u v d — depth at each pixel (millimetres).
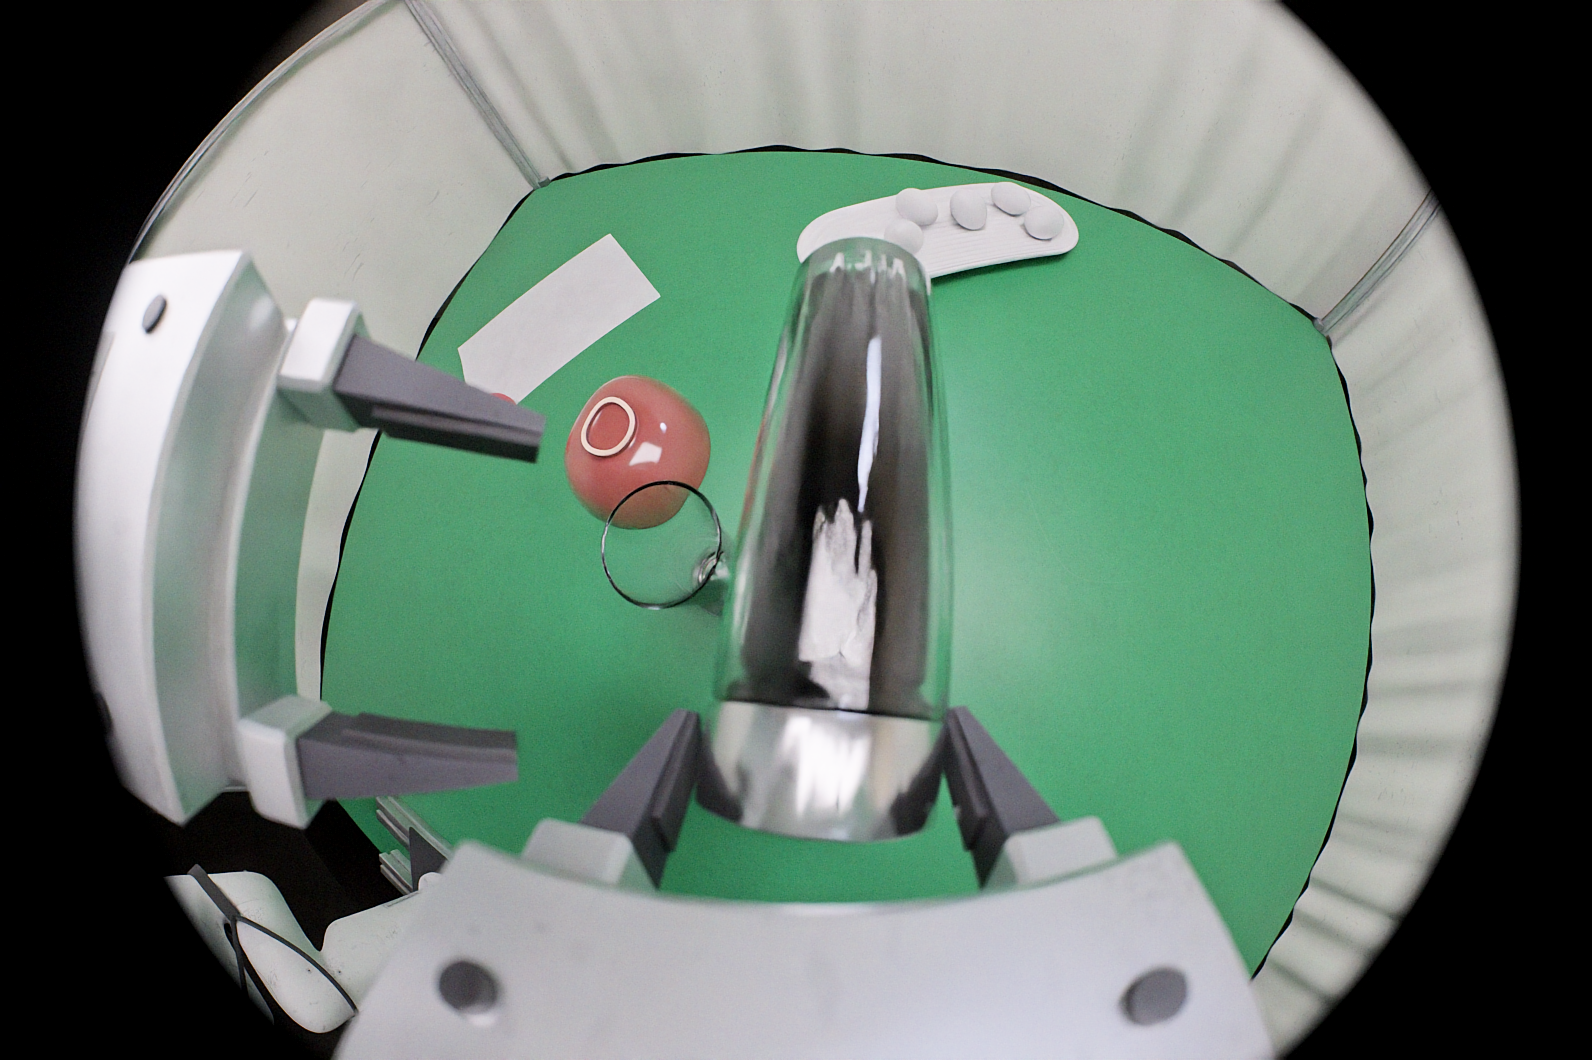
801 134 519
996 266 445
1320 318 356
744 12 308
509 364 508
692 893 329
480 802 373
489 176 547
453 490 473
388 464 514
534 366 498
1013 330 421
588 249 546
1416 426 162
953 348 424
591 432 391
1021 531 373
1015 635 353
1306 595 296
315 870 948
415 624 438
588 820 56
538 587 422
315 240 285
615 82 431
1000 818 55
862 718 66
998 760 68
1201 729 296
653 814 62
